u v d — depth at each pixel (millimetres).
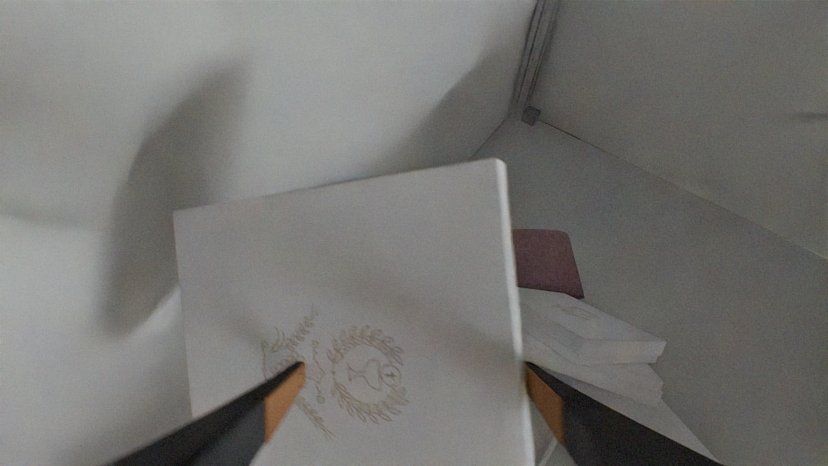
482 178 139
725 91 562
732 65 534
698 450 427
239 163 302
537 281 622
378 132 443
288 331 173
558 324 417
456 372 145
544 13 625
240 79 263
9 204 196
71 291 248
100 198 231
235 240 182
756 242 663
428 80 471
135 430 381
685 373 566
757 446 518
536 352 449
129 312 295
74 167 210
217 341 188
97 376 304
